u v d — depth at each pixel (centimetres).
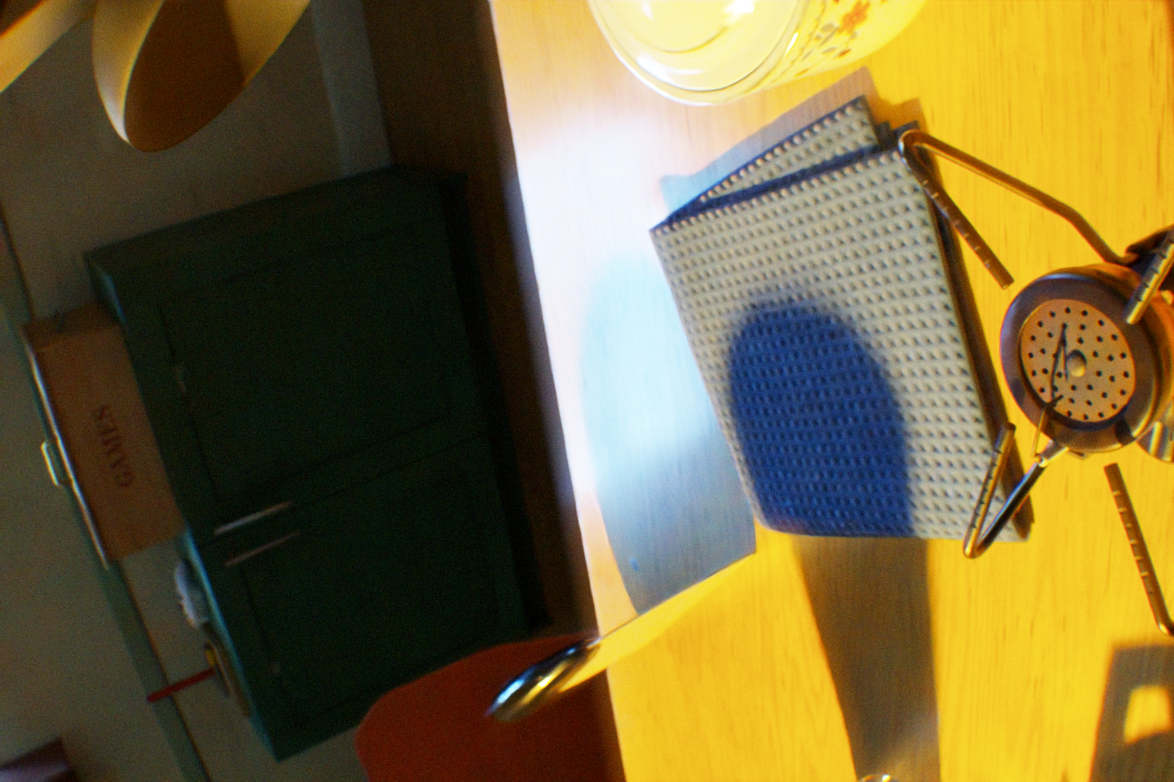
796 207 36.0
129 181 216.5
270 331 200.6
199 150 224.0
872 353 35.4
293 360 204.8
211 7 11.8
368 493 220.7
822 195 34.8
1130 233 26.4
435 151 227.6
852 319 35.7
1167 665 29.6
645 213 45.3
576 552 235.8
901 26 27.4
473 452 233.7
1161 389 17.9
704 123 40.0
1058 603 32.8
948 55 29.5
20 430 214.2
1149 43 24.0
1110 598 30.9
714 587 49.8
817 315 37.1
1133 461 28.7
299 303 202.8
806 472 40.6
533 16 47.3
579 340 53.9
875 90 32.3
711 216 40.1
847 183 33.6
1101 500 30.1
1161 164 24.9
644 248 46.3
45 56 199.0
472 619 245.2
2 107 196.4
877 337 34.9
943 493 34.5
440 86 215.4
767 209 37.3
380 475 221.7
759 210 37.7
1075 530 31.3
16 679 224.4
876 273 34.0
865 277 34.5
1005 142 28.9
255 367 200.5
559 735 135.4
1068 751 34.3
